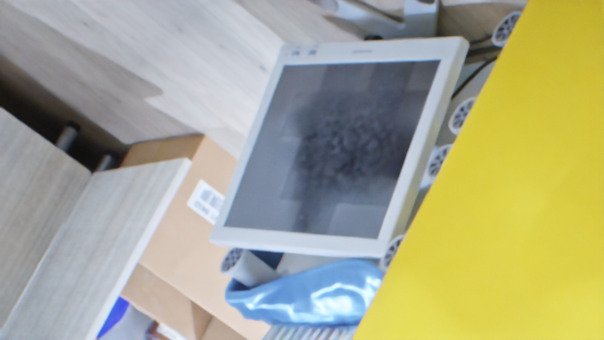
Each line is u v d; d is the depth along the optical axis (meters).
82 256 3.500
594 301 1.265
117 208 3.501
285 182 2.576
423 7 2.527
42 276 3.620
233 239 2.610
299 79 2.657
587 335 1.256
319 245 2.458
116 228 3.439
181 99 3.383
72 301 3.398
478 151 1.305
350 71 2.572
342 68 2.589
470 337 1.254
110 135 3.792
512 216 1.287
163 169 3.424
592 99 1.322
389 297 1.263
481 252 1.277
